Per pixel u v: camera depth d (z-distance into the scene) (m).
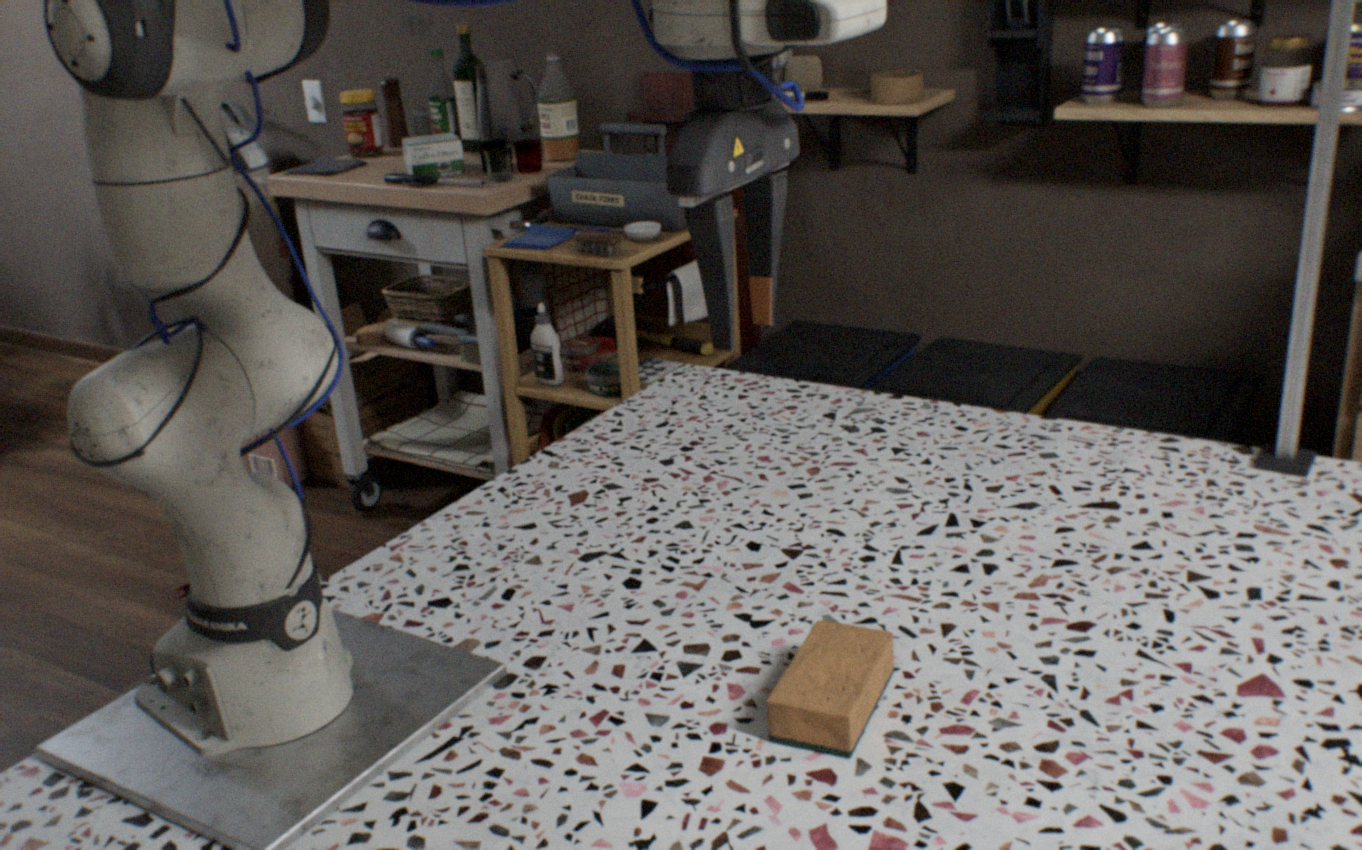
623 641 1.395
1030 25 2.510
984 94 2.616
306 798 1.168
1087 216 2.589
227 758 1.233
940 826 1.092
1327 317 2.417
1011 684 1.271
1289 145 2.351
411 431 3.392
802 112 2.638
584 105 3.161
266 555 1.199
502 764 1.214
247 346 1.156
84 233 4.500
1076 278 2.645
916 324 2.877
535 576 1.542
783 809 1.126
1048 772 1.147
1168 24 2.347
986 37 2.575
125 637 2.926
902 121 2.730
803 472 1.754
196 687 1.262
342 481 3.575
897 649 1.342
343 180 2.987
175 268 1.087
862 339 2.812
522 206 2.944
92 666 2.823
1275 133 2.356
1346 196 2.331
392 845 1.122
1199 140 2.429
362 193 2.936
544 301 3.170
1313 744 1.158
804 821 1.110
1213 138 2.415
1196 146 2.435
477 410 3.465
